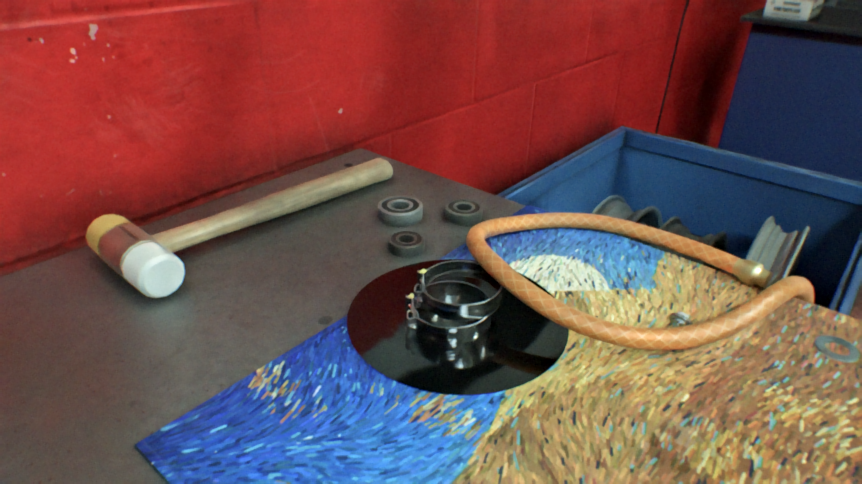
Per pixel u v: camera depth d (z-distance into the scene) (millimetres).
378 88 799
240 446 352
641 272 532
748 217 1339
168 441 354
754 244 1070
